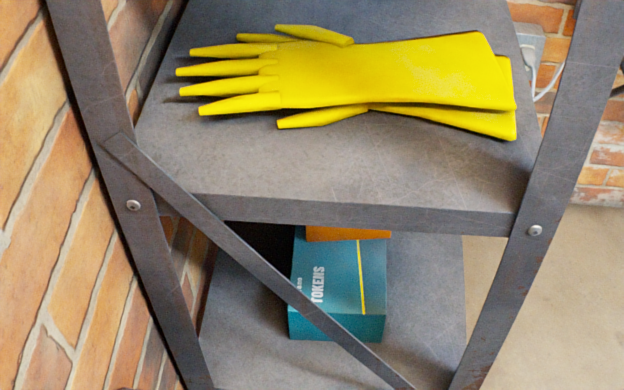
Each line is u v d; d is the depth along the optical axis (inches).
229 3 26.66
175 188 19.41
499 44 24.39
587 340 54.07
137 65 22.88
